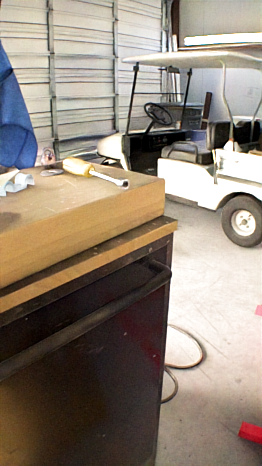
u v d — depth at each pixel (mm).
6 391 385
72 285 421
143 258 516
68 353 452
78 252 435
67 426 504
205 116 5976
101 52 4561
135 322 555
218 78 5733
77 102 4565
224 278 2257
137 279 521
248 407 1272
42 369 423
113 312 420
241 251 2634
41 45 3856
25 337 385
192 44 5866
